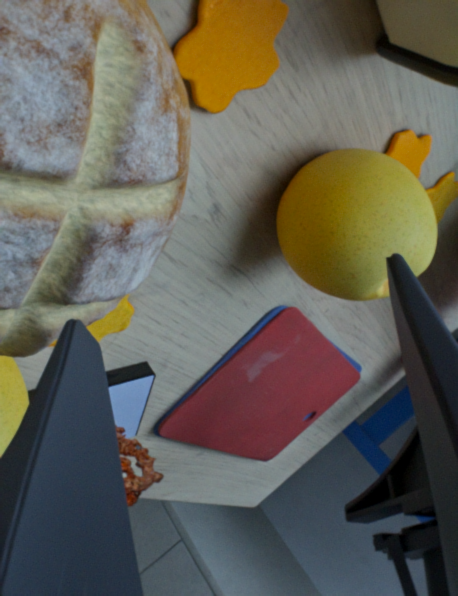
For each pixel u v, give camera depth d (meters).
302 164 0.290
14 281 0.130
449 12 0.200
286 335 0.399
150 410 0.376
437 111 0.328
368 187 0.252
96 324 0.275
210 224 0.281
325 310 0.425
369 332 0.510
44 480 0.095
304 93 0.256
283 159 0.279
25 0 0.103
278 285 0.360
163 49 0.138
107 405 0.122
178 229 0.270
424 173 0.369
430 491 0.264
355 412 0.662
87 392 0.114
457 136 0.361
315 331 0.422
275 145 0.269
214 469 0.522
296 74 0.245
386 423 1.021
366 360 0.557
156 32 0.139
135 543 1.181
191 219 0.270
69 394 0.107
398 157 0.328
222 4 0.194
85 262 0.139
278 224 0.288
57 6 0.108
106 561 0.110
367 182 0.253
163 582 1.115
